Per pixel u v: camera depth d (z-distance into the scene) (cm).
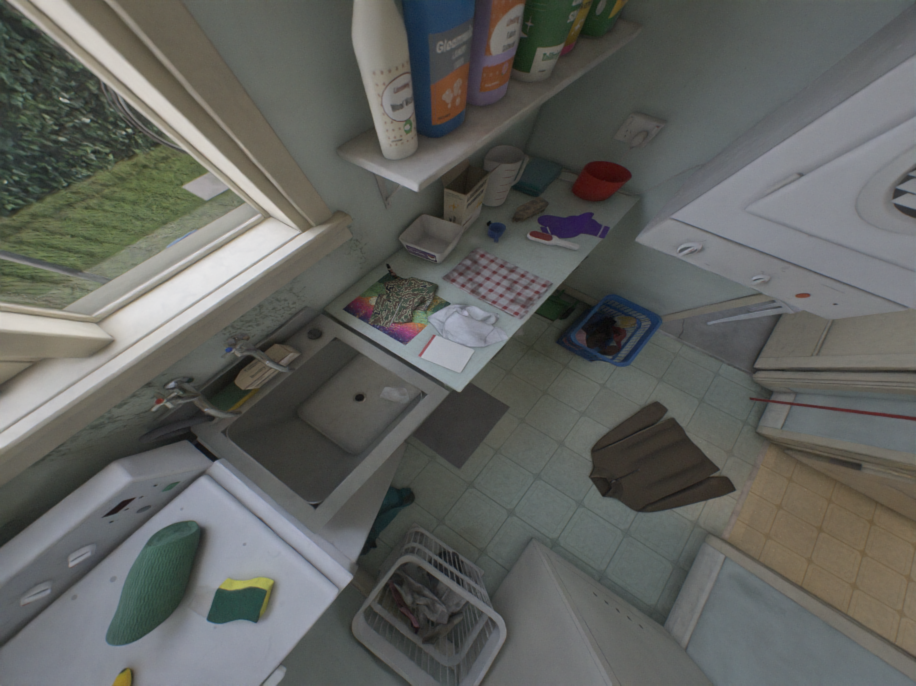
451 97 34.7
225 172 36.2
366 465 56.3
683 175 76.1
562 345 155.1
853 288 47.6
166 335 38.5
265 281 44.4
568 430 138.5
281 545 49.6
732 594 101.7
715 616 100.8
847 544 119.5
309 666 77.2
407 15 26.4
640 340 133.9
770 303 168.0
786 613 89.2
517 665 84.3
